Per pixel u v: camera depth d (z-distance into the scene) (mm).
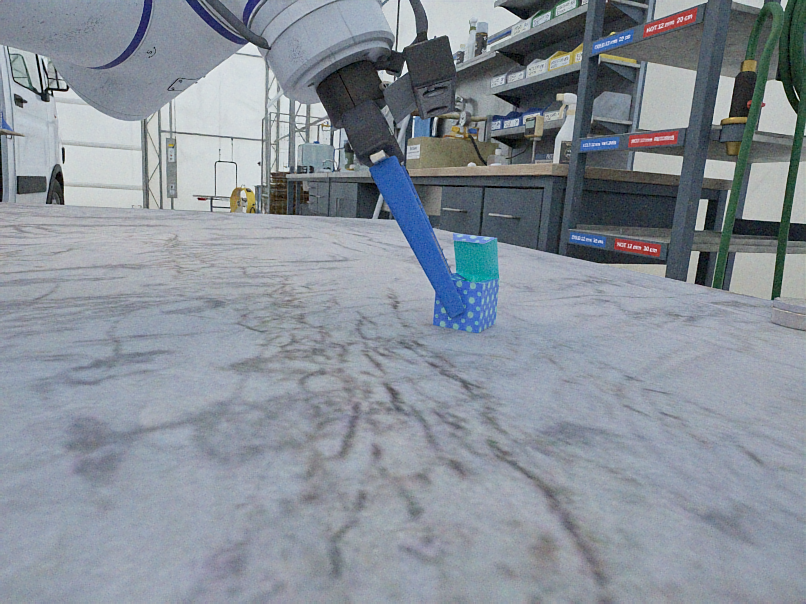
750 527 179
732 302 626
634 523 177
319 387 278
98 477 183
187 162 12111
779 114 1818
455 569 149
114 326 365
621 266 2499
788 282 1796
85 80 430
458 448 221
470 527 169
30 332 340
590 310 525
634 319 496
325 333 381
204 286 521
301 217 1742
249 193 10607
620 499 190
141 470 189
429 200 2707
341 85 392
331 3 365
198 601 132
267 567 145
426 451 217
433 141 2282
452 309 404
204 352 323
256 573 143
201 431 221
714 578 153
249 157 12541
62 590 133
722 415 275
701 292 688
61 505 167
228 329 376
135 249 747
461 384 296
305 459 204
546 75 2115
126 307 419
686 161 1042
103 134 11350
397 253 903
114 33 364
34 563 141
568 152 1851
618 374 331
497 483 196
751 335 462
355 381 290
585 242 1308
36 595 131
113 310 407
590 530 171
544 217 1435
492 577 147
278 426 230
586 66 1306
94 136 11305
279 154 12645
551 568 152
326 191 3864
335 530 163
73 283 496
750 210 1917
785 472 218
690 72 2143
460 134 2325
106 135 11373
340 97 394
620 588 146
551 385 304
